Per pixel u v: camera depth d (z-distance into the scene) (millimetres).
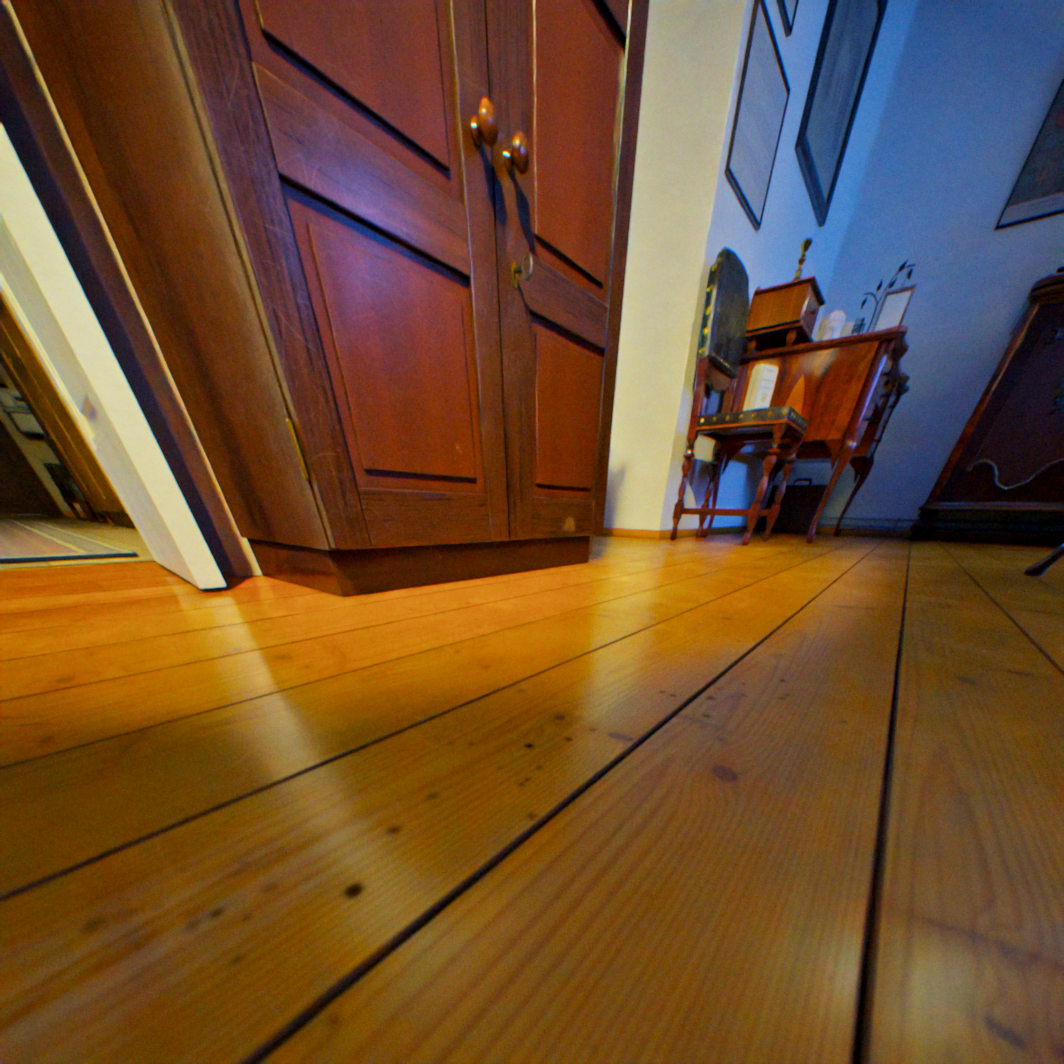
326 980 125
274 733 259
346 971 128
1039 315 1821
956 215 2122
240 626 479
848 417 1743
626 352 1782
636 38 602
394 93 430
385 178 450
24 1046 108
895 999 124
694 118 1346
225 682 328
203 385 568
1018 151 1943
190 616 515
